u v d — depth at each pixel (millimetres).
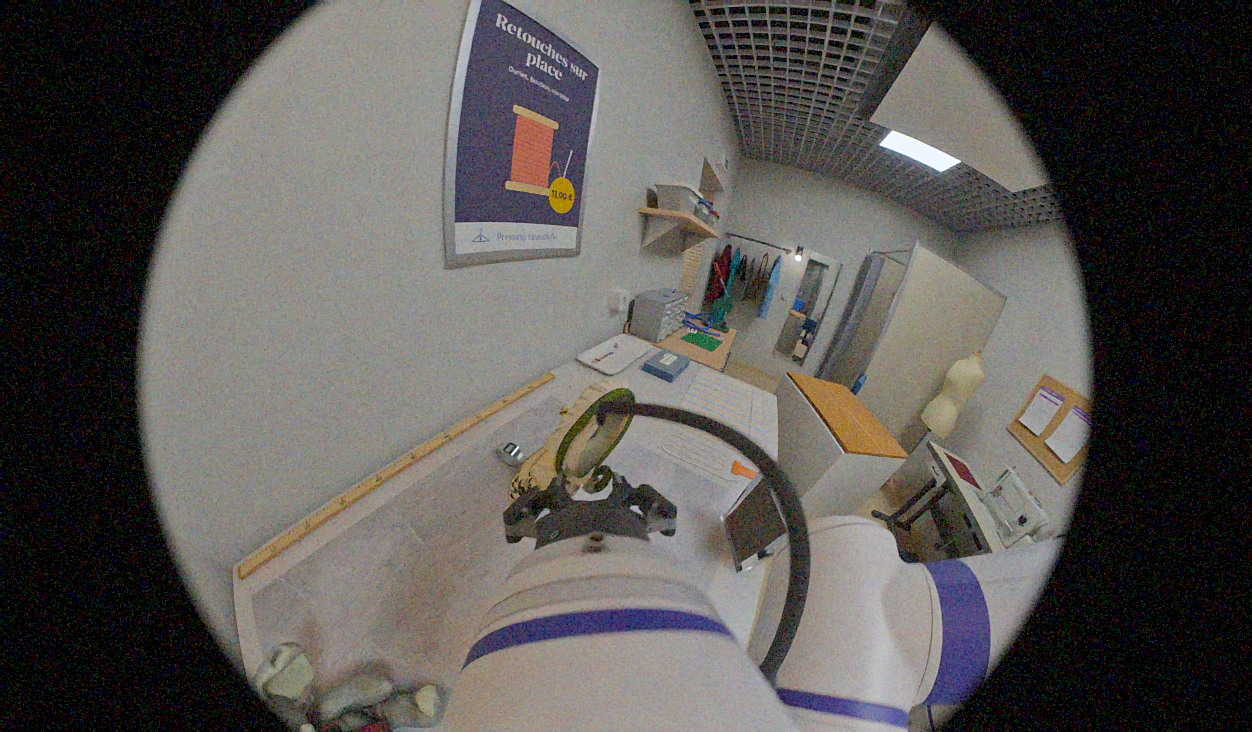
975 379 696
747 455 61
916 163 712
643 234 1050
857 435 928
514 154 408
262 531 156
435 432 543
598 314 1015
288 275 174
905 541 982
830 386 1382
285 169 103
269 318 164
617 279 1030
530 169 462
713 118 1146
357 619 162
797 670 51
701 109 968
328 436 297
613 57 414
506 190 445
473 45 187
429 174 301
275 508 190
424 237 356
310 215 169
